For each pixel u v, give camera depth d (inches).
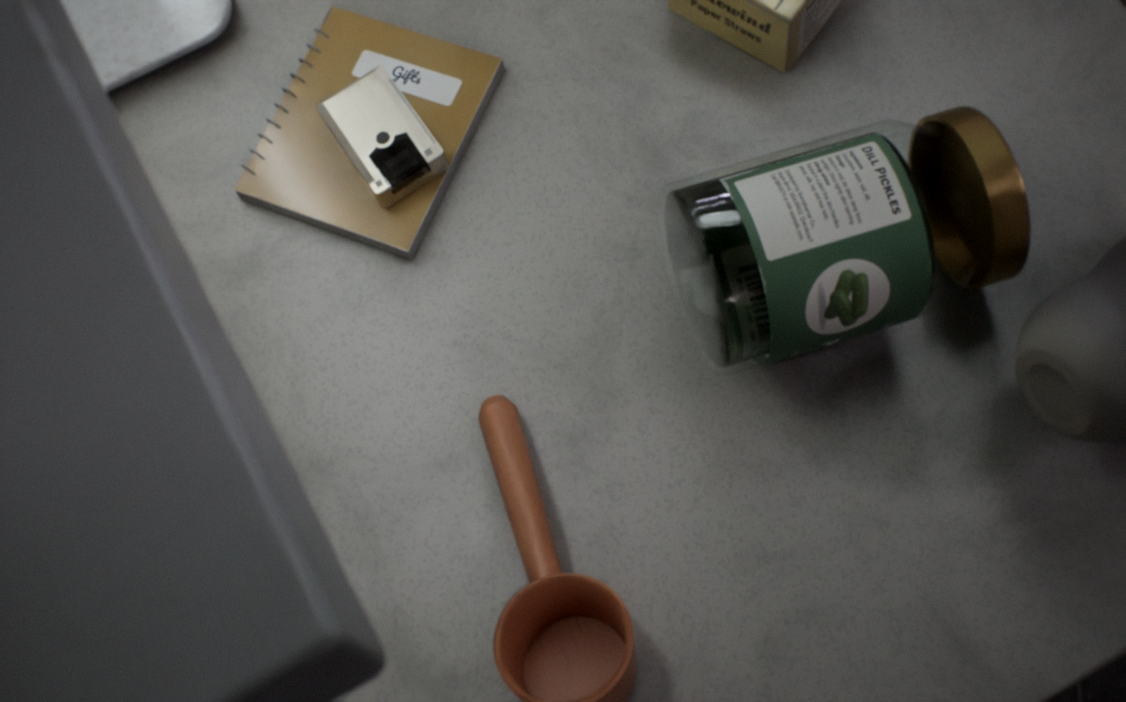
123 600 4.75
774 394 23.58
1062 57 25.22
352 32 26.77
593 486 23.37
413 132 25.09
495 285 24.93
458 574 23.10
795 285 20.85
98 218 5.31
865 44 25.80
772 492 22.97
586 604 22.06
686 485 23.19
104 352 5.10
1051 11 25.59
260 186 25.78
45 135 5.48
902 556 22.35
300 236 25.76
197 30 26.85
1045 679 21.42
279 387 24.71
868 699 21.62
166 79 27.38
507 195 25.55
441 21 27.10
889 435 23.09
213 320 5.66
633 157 25.52
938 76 25.38
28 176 5.42
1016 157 24.62
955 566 22.19
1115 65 25.04
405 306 24.99
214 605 4.71
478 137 26.07
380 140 25.09
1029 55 25.31
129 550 4.81
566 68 26.38
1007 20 25.63
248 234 25.90
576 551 23.01
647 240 24.89
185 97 27.17
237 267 25.68
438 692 22.44
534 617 22.06
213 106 27.02
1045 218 24.14
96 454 4.96
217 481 4.87
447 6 27.21
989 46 25.48
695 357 23.98
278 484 4.98
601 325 24.40
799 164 21.40
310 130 26.09
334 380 24.63
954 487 22.65
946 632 21.84
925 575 22.20
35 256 5.28
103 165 5.41
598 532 23.08
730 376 23.78
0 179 5.43
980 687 21.49
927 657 21.74
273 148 26.04
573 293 24.69
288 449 24.26
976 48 25.49
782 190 21.06
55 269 5.25
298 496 5.28
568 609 22.28
